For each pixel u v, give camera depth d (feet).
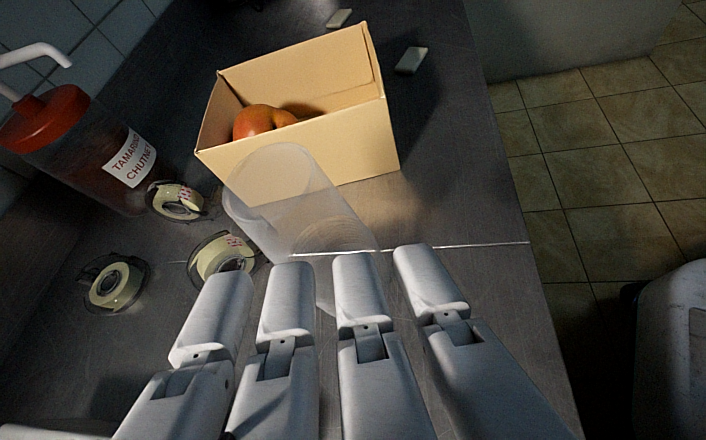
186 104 1.972
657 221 3.545
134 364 1.067
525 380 0.166
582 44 4.779
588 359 3.045
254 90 1.390
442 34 1.625
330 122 0.972
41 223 1.388
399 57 1.619
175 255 1.291
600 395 2.880
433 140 1.247
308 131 0.993
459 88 1.369
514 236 0.949
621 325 3.119
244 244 1.032
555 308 3.355
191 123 1.829
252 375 0.191
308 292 0.268
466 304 0.238
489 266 0.921
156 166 1.422
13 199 1.316
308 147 1.053
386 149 1.104
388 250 1.041
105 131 1.302
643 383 2.182
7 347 1.243
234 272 0.298
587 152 4.248
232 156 1.055
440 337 0.204
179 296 1.171
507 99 5.164
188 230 1.350
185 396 0.181
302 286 0.271
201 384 0.190
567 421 0.693
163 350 1.066
